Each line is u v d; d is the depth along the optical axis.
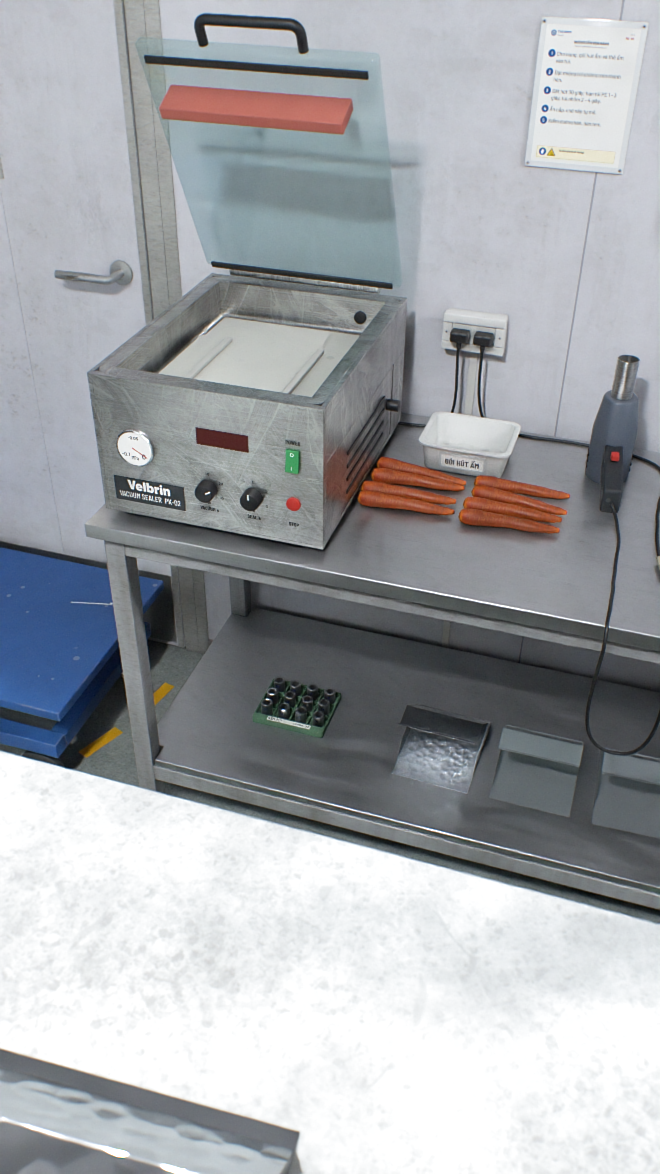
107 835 0.578
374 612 2.469
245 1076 0.466
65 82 1.957
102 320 2.235
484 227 1.871
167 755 2.121
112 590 1.864
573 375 1.978
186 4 1.812
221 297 1.993
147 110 1.939
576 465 1.954
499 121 1.762
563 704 2.263
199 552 1.720
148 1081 0.463
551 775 2.088
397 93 1.787
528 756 2.131
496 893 0.549
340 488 1.713
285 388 1.697
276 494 1.646
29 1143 0.402
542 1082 0.465
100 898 0.543
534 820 1.992
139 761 2.125
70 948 0.518
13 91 2.000
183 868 0.560
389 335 1.836
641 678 2.335
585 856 1.923
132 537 1.748
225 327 1.943
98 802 0.597
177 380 1.606
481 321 1.932
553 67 1.686
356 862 0.564
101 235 2.118
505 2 1.658
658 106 1.674
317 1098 0.458
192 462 1.661
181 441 1.644
